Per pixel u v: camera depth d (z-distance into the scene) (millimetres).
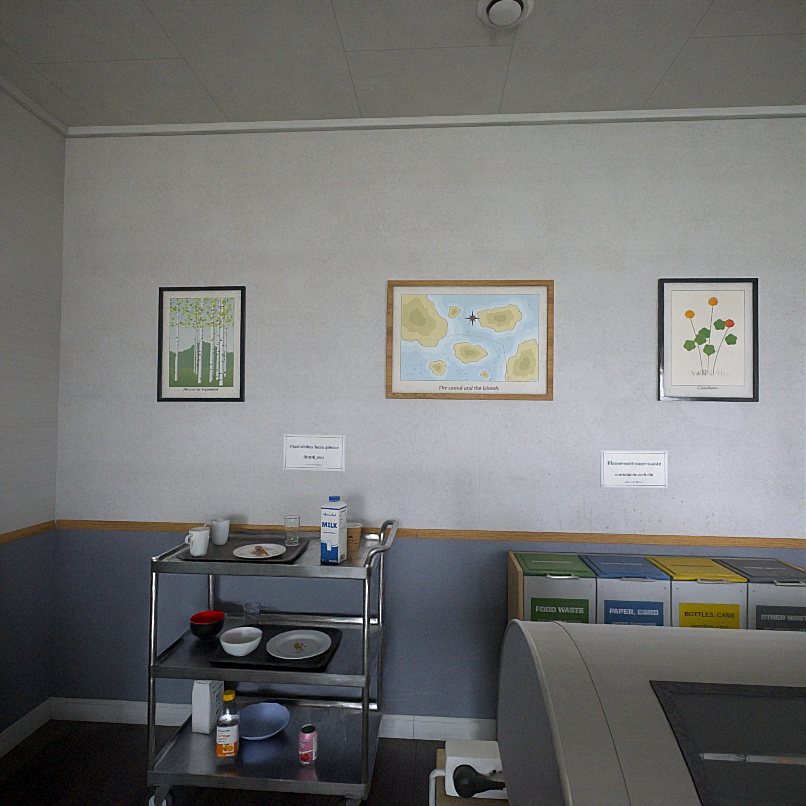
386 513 2238
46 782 1915
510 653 505
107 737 2182
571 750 308
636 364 2181
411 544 2227
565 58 1868
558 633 422
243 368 2280
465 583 2206
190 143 2345
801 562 2114
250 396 2294
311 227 2295
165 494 2309
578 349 2200
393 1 1617
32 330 2202
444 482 2224
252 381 2295
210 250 2325
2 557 2060
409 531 2219
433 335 2234
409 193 2269
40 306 2246
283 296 2296
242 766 1794
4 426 2064
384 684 2219
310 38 1781
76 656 2317
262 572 1724
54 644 2326
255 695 2256
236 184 2325
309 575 1713
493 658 2190
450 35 1760
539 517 2192
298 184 2305
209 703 1974
